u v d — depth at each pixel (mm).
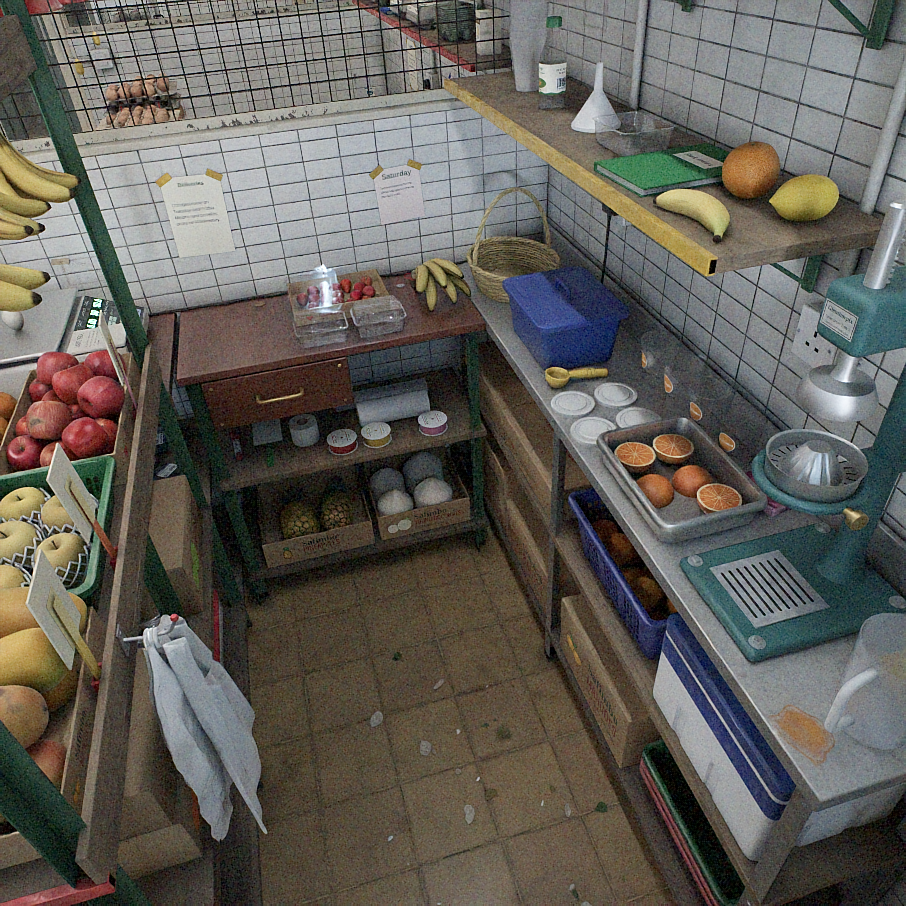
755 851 1101
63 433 1219
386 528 2233
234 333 1867
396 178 1968
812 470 898
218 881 1474
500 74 1836
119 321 1811
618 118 1371
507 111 1520
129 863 1125
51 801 698
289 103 4021
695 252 894
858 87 970
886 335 766
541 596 1982
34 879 757
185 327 1911
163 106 2942
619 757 1621
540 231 2180
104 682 877
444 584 2273
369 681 2006
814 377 847
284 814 1725
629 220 1041
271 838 1682
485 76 1827
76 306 1801
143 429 1333
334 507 2226
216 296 2031
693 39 1294
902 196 939
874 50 933
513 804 1711
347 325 1864
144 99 3090
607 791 1722
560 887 1563
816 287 1126
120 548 1064
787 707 938
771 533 1186
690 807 1497
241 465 2008
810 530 1156
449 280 1893
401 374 2352
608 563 1424
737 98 1212
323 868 1623
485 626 2132
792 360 1217
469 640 2096
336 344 1787
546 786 1741
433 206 2044
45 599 795
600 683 1636
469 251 1974
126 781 1048
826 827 1112
